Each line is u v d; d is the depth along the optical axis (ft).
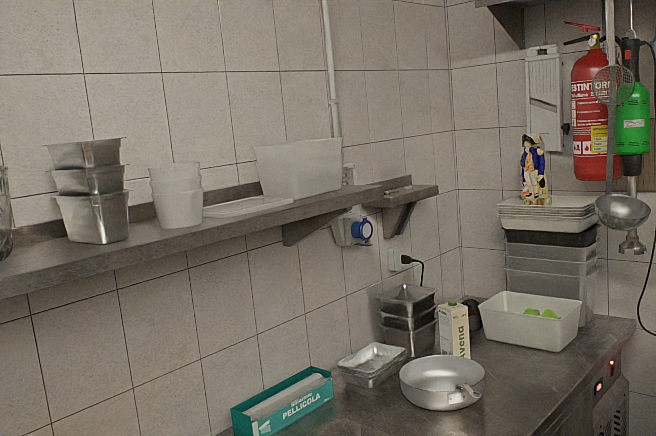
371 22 6.831
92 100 4.422
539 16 7.154
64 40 4.247
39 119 4.142
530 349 6.468
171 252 3.845
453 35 7.963
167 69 4.883
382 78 7.024
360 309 6.888
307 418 5.440
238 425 5.149
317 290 6.333
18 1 4.003
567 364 6.016
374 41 6.885
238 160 5.473
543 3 7.082
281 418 5.270
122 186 3.823
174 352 5.038
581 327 6.936
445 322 6.216
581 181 7.182
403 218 7.116
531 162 7.019
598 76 5.821
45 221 4.202
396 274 7.394
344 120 6.548
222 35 5.282
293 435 5.167
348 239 6.379
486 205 8.100
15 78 4.012
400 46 7.265
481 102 7.871
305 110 6.092
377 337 7.152
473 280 8.452
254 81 5.576
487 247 8.206
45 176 4.188
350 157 6.648
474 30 7.749
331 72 6.235
